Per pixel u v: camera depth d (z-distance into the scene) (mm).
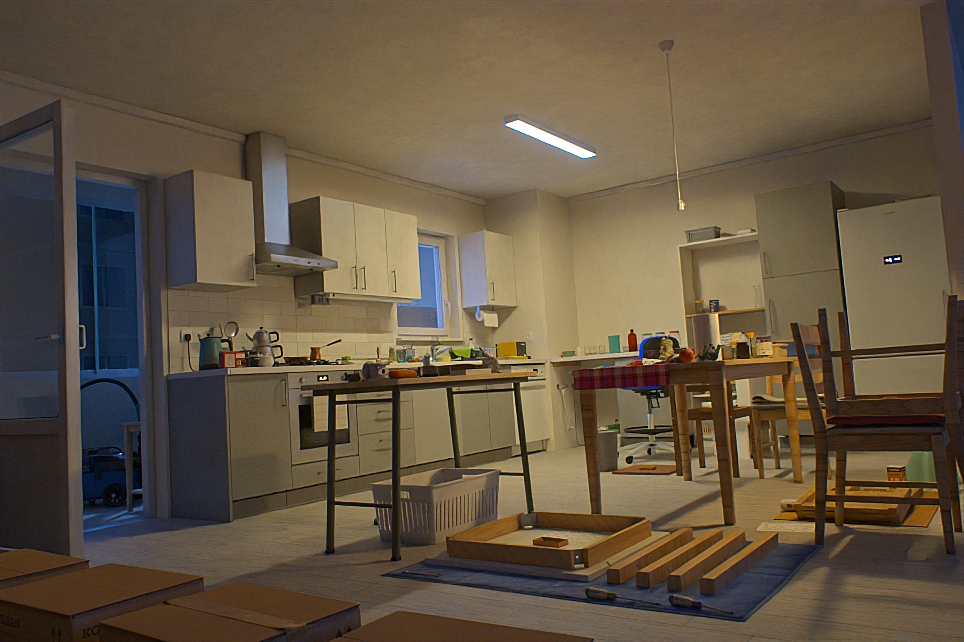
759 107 5615
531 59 4503
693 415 5089
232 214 4989
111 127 4717
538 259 7565
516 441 6953
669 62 4680
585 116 5563
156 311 4903
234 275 4954
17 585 1990
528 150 6306
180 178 4858
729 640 2023
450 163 6534
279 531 4049
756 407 4808
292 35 4004
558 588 2607
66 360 3378
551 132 5783
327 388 3399
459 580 2797
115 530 4425
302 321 5801
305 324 5822
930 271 5556
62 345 3393
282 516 4536
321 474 5034
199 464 4626
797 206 6201
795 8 4071
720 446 3492
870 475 4635
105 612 1643
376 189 6640
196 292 5080
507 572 2865
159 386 4860
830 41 4525
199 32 3905
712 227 6928
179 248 4844
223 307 5240
